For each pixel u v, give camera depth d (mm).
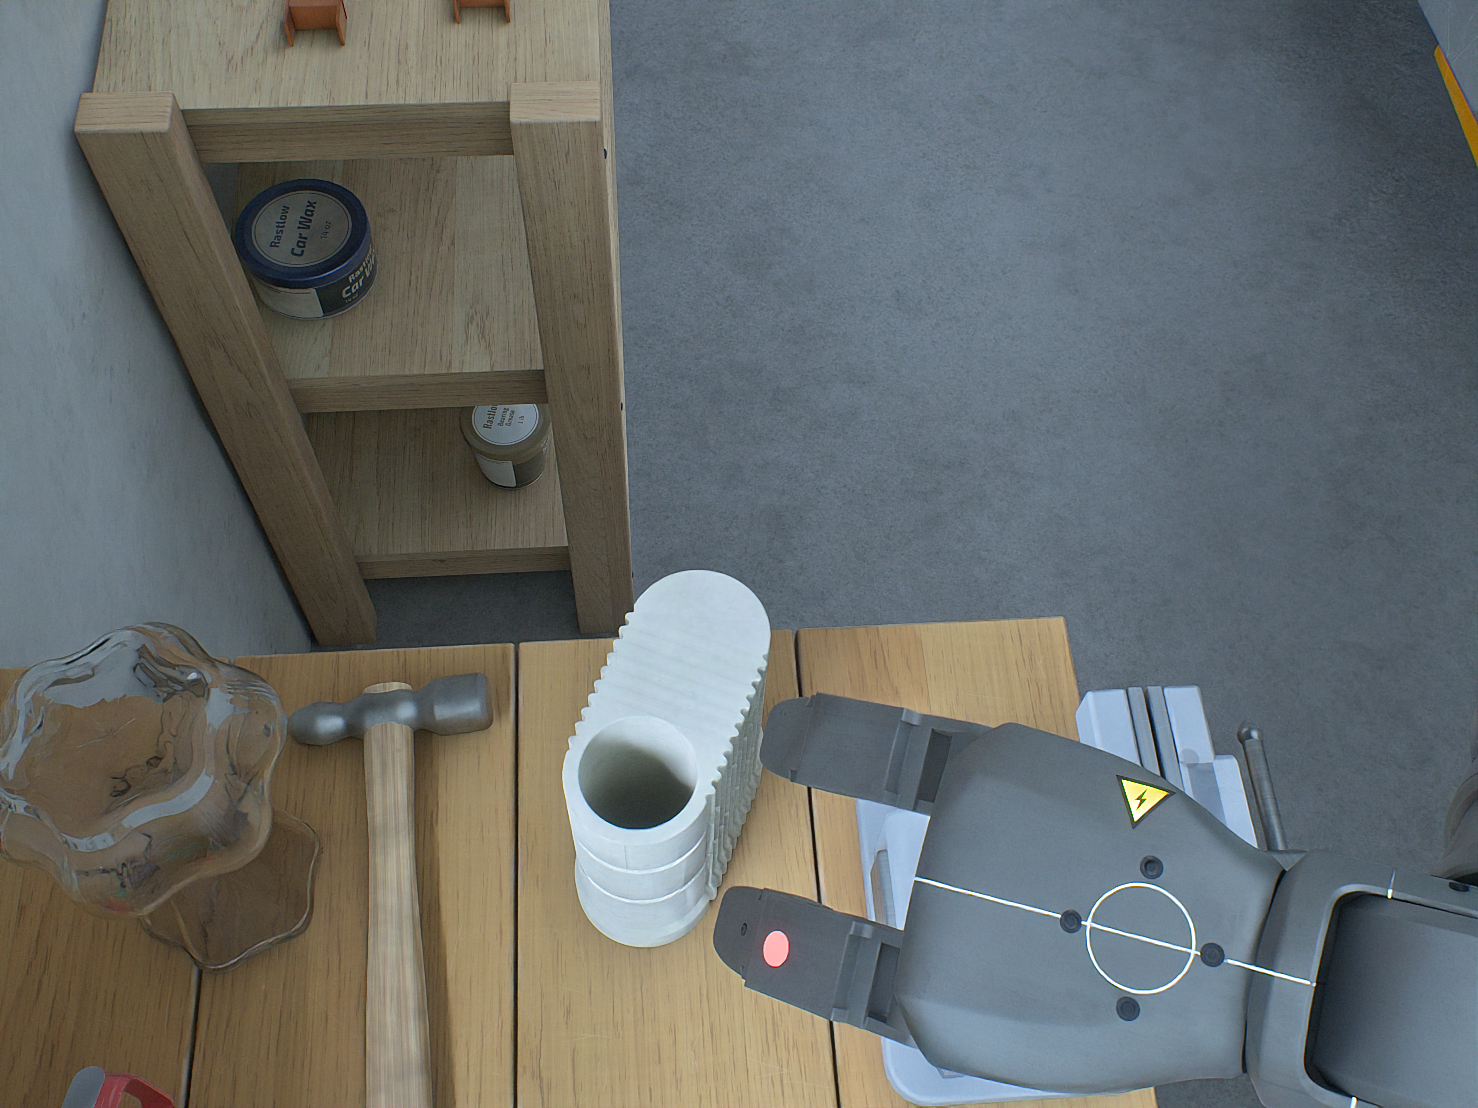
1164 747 701
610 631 1808
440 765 819
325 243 1401
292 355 1416
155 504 1250
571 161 1131
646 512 1890
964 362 2013
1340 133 2226
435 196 1511
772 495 1907
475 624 1810
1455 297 2088
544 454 1714
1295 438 1971
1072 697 849
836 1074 758
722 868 786
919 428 1961
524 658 850
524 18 1170
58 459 1049
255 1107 735
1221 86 2264
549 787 815
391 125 1142
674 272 2070
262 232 1405
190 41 1147
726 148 2179
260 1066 744
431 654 850
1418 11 2350
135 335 1220
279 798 808
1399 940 339
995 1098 734
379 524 1711
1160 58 2288
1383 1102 335
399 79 1136
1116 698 712
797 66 2259
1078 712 729
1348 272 2103
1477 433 1983
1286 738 1772
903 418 1968
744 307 2045
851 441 1949
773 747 471
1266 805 768
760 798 815
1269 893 360
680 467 1923
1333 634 1838
